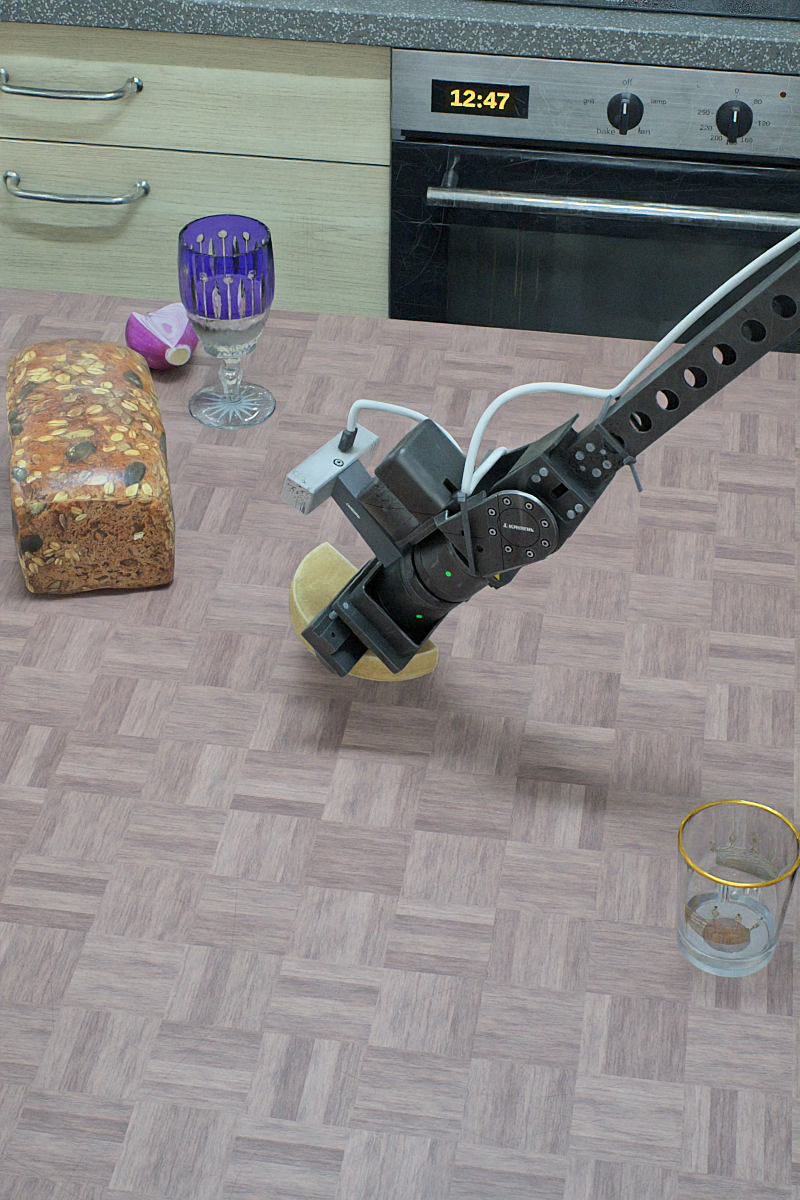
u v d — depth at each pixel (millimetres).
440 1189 1270
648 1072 1344
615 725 1617
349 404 1987
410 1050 1356
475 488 1463
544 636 1705
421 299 2507
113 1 2322
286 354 2060
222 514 1839
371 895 1468
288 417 1967
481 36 2284
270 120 2421
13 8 2344
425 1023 1375
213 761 1579
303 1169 1280
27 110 2459
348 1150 1292
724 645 1698
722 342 1302
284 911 1455
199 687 1649
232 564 1780
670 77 2297
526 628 1713
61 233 2551
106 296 2149
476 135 2380
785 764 1583
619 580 1767
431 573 1498
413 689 1649
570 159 2372
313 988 1398
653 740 1603
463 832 1520
